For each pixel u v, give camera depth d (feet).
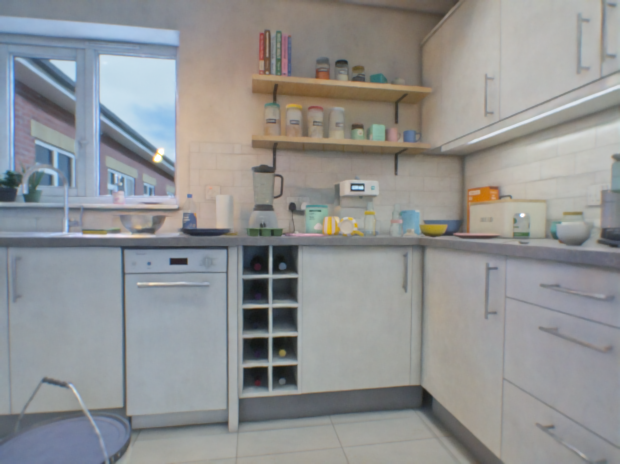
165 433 5.475
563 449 3.280
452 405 5.133
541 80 4.639
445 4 7.668
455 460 4.875
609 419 2.853
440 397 5.464
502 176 6.886
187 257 5.383
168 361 5.386
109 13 6.905
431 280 5.774
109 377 5.228
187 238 5.301
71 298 5.117
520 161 6.416
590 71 3.955
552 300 3.424
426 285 5.954
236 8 7.299
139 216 5.929
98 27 7.004
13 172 6.648
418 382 6.122
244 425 5.725
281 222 7.531
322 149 7.528
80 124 7.514
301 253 5.721
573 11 4.161
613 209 3.823
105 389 5.223
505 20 5.301
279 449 5.111
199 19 7.185
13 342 5.005
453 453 5.028
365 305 5.920
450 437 5.415
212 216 7.295
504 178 6.830
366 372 5.954
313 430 5.600
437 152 7.845
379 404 6.216
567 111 4.962
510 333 3.985
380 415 6.057
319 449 5.117
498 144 6.997
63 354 5.117
